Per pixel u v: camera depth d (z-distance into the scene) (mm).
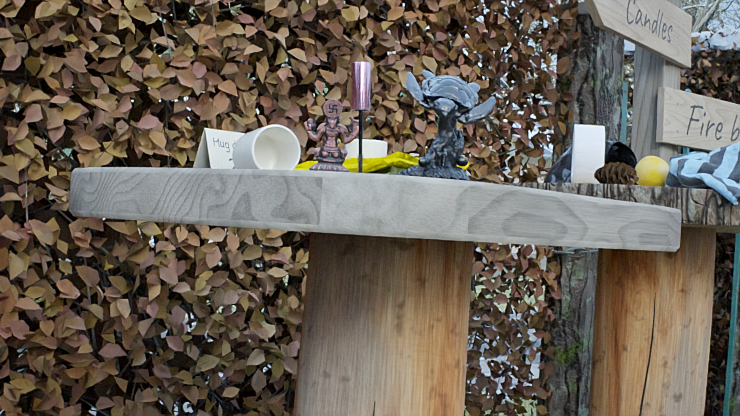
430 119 2174
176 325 1615
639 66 2279
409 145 2082
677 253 1658
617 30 1967
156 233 1630
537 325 2450
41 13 1479
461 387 1179
